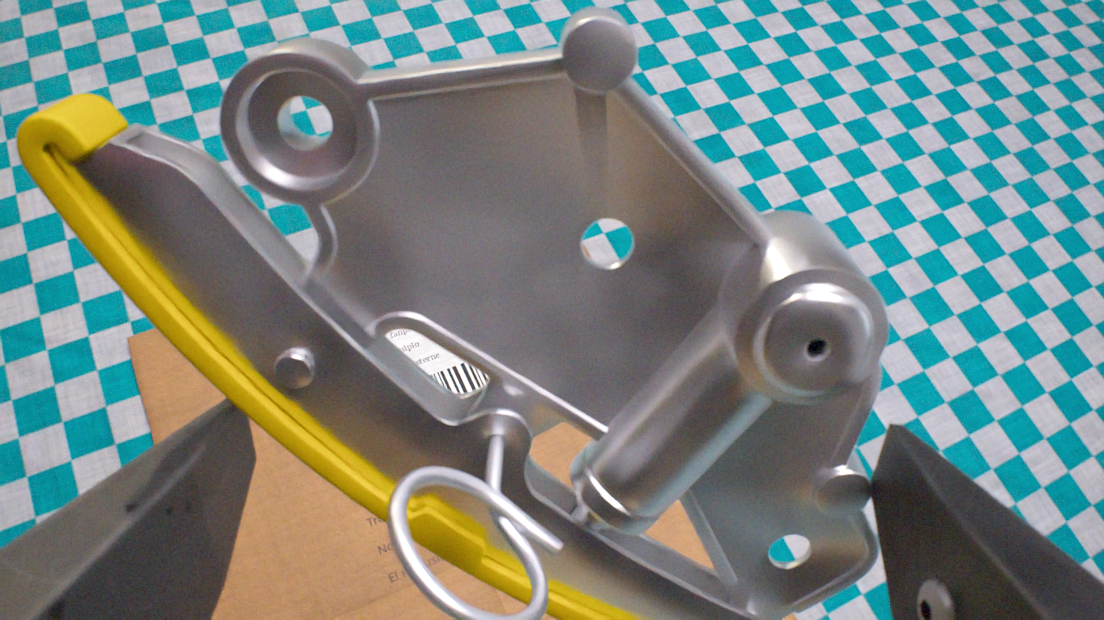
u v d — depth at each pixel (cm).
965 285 44.0
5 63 44.0
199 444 8.9
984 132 49.9
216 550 9.2
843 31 52.9
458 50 48.0
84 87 43.8
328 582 32.7
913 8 55.0
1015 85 52.5
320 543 33.4
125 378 36.2
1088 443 40.1
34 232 39.2
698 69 49.5
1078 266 45.6
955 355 41.7
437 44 48.1
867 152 47.8
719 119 47.7
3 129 41.9
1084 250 46.3
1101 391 41.7
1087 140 50.9
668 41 50.4
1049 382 41.6
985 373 41.4
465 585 33.2
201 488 8.8
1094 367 42.4
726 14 52.2
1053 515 38.0
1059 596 7.1
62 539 7.3
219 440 9.2
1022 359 42.1
